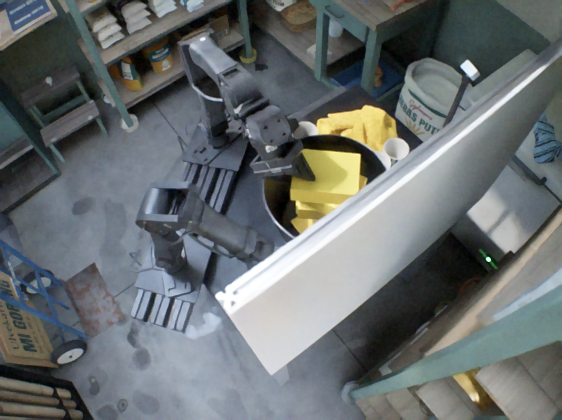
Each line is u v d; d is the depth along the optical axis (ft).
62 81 7.306
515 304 1.578
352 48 8.448
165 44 7.803
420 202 2.073
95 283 6.900
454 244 7.045
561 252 1.906
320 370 6.192
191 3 7.188
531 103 2.284
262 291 1.417
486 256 6.478
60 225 7.450
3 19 5.582
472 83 7.214
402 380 3.002
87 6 5.797
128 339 6.469
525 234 5.389
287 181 3.227
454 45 7.036
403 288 6.733
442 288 6.700
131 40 7.040
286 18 8.894
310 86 8.754
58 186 7.847
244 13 8.035
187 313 3.686
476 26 6.346
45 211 7.598
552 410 1.560
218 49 2.942
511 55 6.084
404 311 6.558
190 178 4.319
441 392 2.580
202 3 7.428
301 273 1.568
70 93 8.241
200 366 6.265
